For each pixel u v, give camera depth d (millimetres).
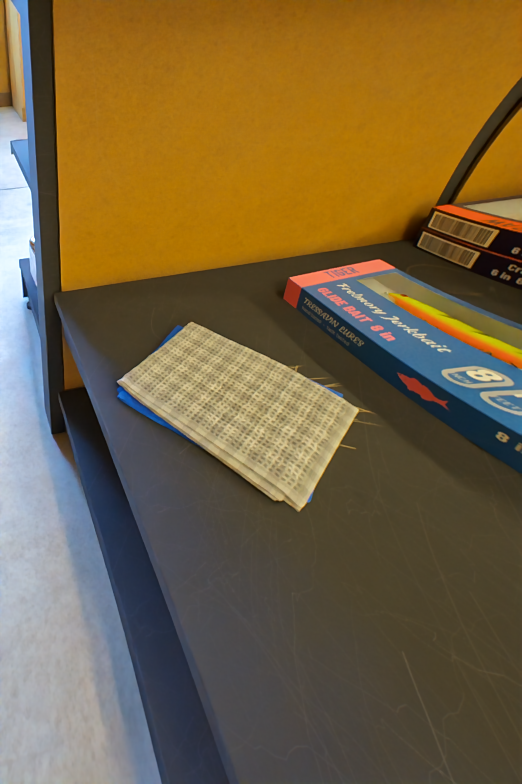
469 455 478
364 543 403
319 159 718
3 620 643
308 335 623
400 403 523
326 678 343
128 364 584
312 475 436
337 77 657
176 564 384
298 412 494
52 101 590
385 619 369
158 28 571
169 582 373
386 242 838
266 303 688
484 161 790
